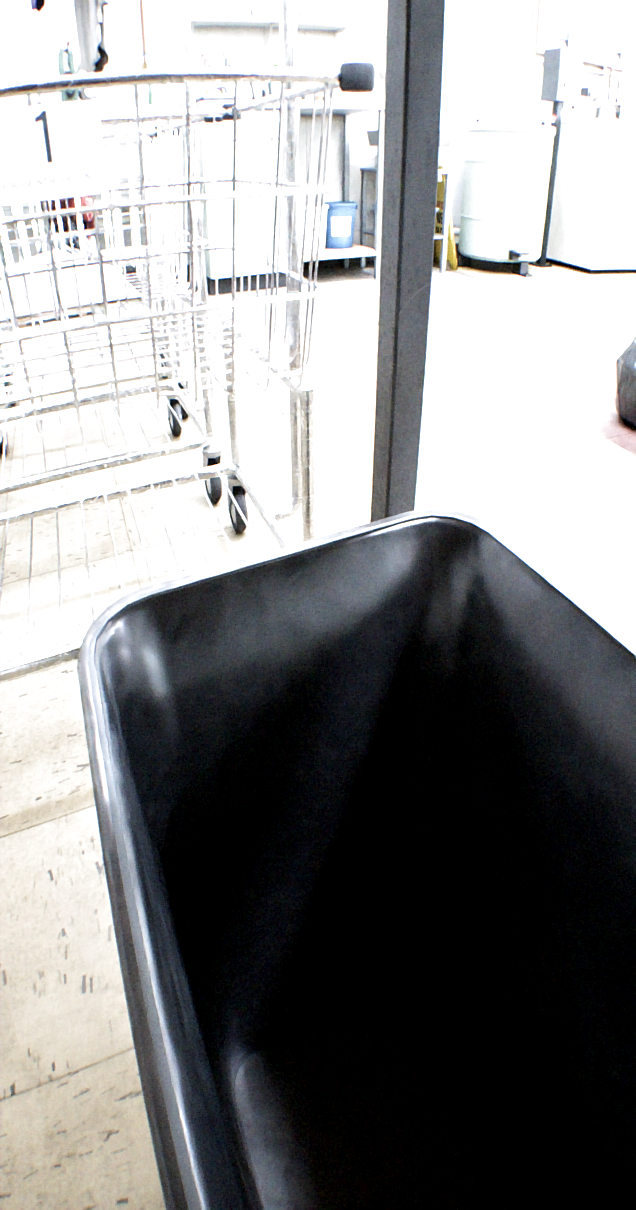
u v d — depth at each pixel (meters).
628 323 3.055
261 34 3.507
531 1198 0.440
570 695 0.336
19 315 1.194
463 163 4.408
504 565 0.373
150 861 0.284
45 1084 0.555
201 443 1.401
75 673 1.025
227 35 3.438
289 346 0.997
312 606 0.391
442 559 0.414
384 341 0.535
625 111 4.365
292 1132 0.523
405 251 0.485
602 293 3.711
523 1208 0.453
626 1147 0.332
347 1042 0.583
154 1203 0.484
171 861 0.403
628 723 0.299
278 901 0.495
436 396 2.097
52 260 0.592
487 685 0.408
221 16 3.222
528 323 2.975
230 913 0.475
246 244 3.507
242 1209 0.218
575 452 1.715
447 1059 0.551
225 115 1.027
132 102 3.388
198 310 0.679
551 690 0.350
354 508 1.468
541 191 3.917
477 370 2.335
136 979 0.181
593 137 3.954
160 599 0.342
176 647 0.357
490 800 0.425
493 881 0.437
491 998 0.462
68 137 0.535
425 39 0.414
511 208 3.918
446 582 0.420
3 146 0.515
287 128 0.842
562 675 0.340
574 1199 0.386
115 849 0.216
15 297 1.197
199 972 0.458
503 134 3.723
